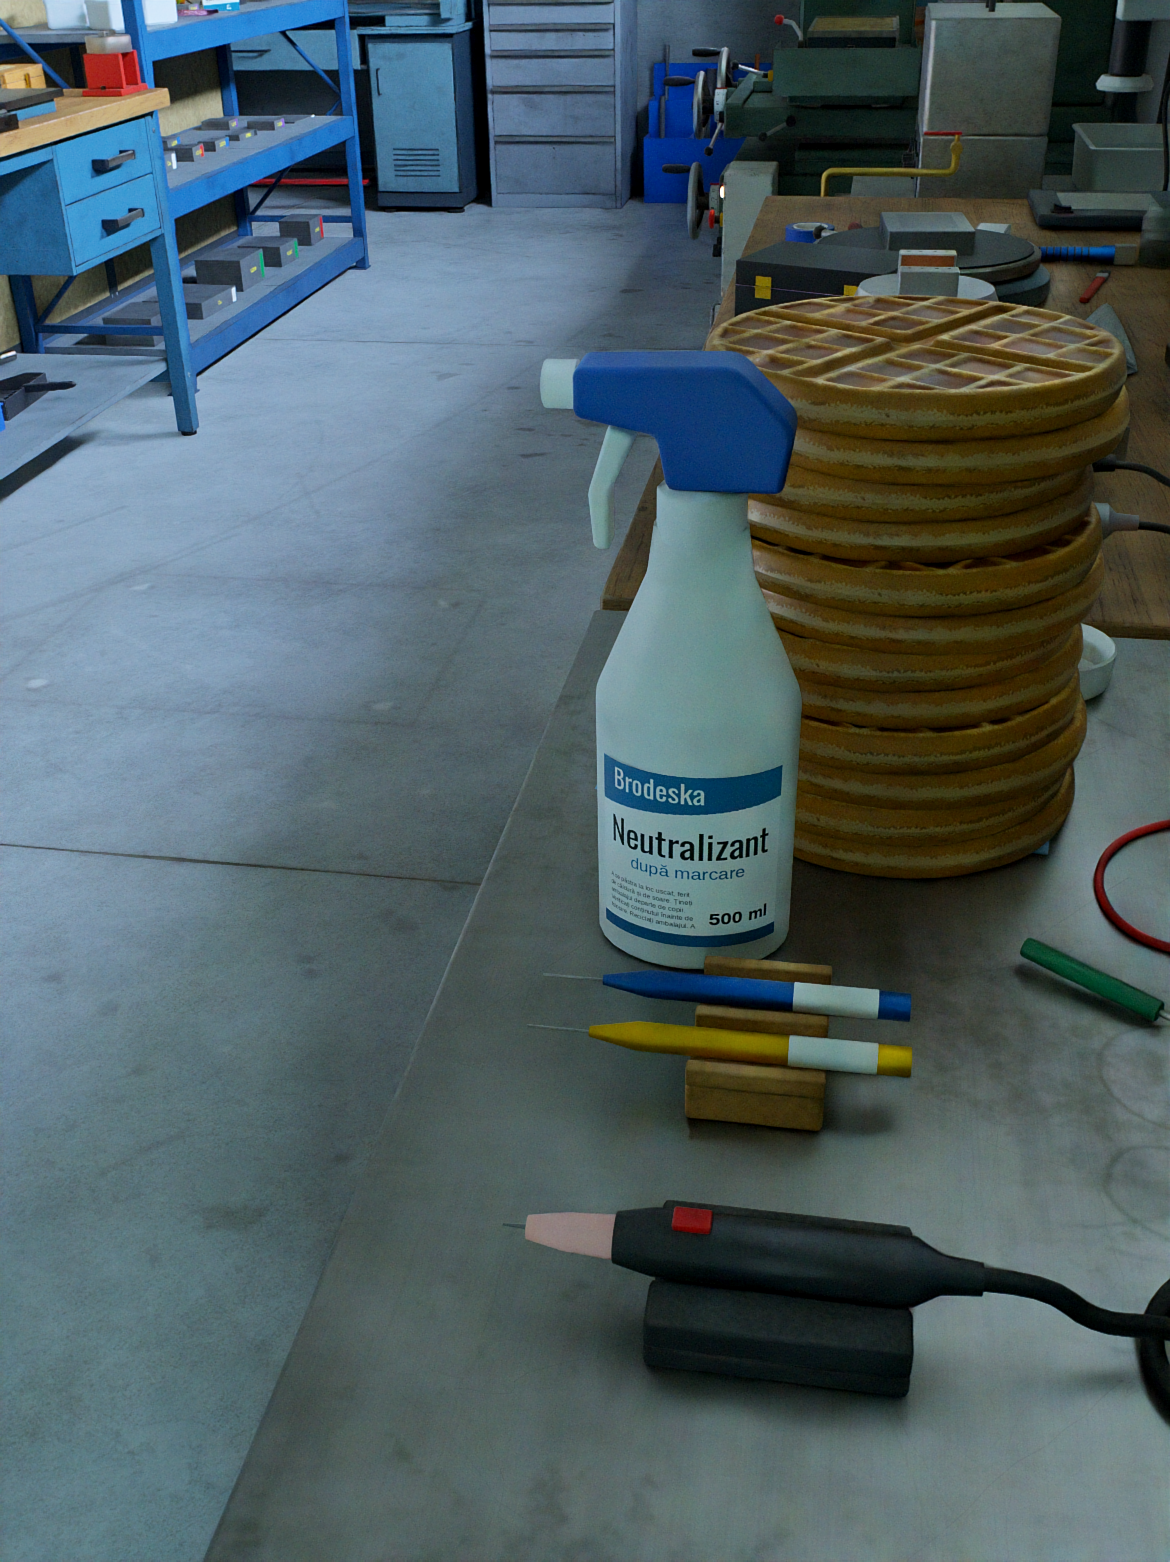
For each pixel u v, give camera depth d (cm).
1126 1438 44.5
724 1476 43.7
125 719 270.0
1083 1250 50.7
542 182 696.1
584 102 676.2
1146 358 145.4
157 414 430.3
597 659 90.5
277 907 218.9
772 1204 52.8
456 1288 49.8
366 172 729.9
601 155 686.0
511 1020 61.7
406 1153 55.3
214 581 323.9
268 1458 44.5
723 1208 50.0
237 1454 141.8
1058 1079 58.0
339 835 235.3
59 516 360.2
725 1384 46.4
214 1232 165.7
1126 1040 59.9
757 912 63.0
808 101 333.1
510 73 675.5
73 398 374.1
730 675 57.9
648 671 58.6
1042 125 228.1
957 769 66.4
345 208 710.4
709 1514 42.7
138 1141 178.0
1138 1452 44.1
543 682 279.6
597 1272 50.3
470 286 563.2
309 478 380.2
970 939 65.8
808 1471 43.8
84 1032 195.4
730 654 57.8
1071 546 64.4
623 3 662.2
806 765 68.4
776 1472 43.8
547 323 512.5
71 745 262.1
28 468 391.3
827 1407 45.7
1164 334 153.0
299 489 373.2
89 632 302.5
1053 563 63.4
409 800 244.0
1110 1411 45.3
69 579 326.4
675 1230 47.0
